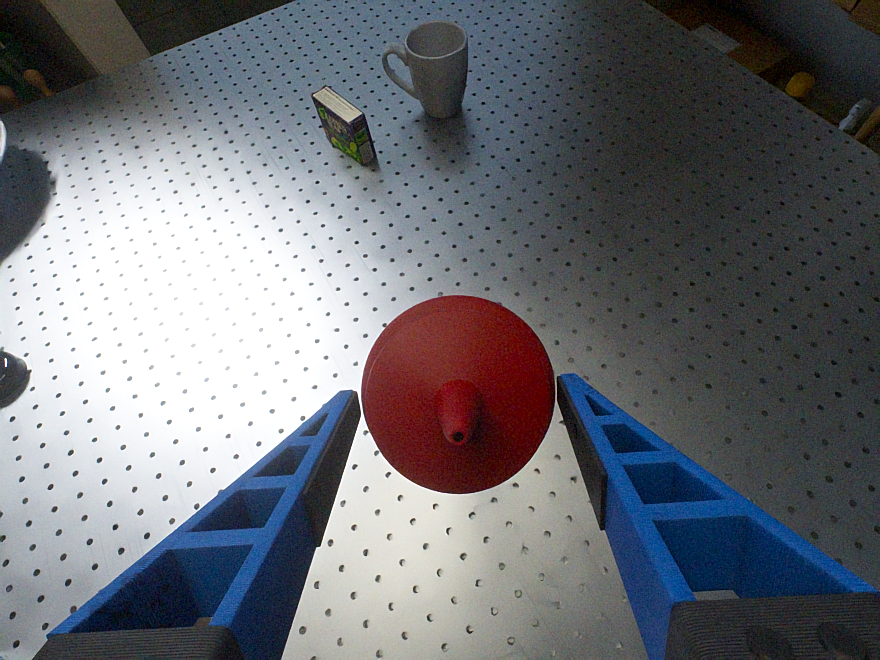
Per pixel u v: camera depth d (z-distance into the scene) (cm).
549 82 70.4
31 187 66.7
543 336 51.3
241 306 55.4
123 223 62.5
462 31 60.8
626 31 74.9
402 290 55.1
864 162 59.7
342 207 61.5
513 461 11.3
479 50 74.9
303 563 8.5
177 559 7.6
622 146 63.5
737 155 61.5
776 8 150.2
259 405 49.6
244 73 75.8
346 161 65.3
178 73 76.9
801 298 51.5
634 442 9.6
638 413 46.8
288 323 53.9
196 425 49.0
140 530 44.5
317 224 60.4
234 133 69.4
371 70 74.2
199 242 60.2
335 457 10.4
